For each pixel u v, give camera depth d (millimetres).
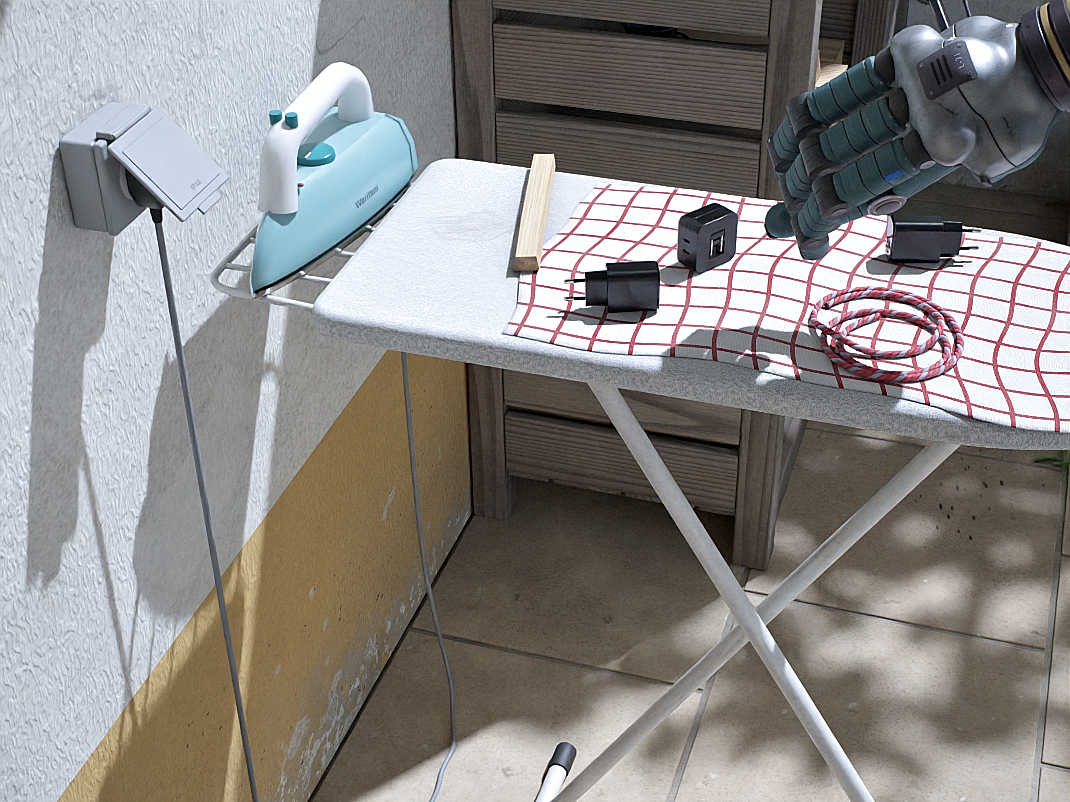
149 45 1452
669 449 2437
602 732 2236
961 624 2405
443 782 2165
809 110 1306
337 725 2201
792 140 1328
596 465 2497
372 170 1637
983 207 3473
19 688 1422
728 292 1494
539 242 1544
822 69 2831
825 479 2698
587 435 2470
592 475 2510
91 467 1477
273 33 1680
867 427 1360
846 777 1767
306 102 1556
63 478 1434
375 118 1680
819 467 2725
